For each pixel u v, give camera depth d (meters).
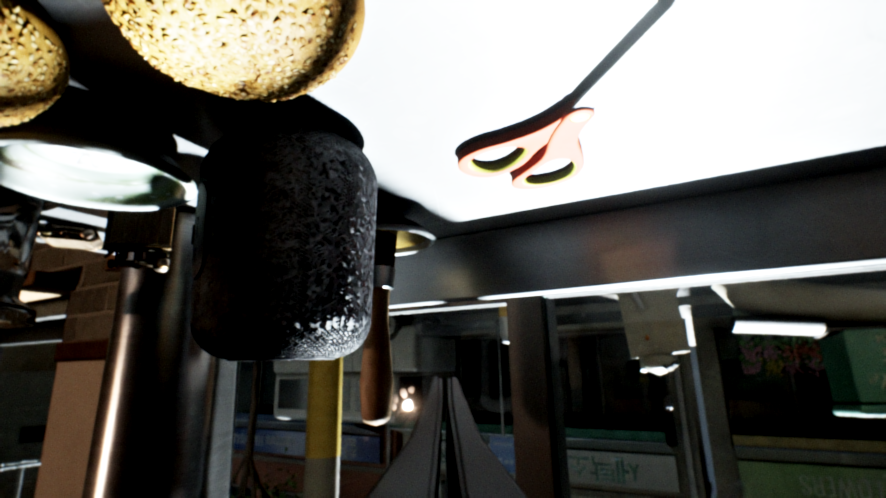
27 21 0.154
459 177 0.318
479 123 0.248
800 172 0.321
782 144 0.279
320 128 0.242
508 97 0.224
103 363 0.915
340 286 0.222
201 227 0.224
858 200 0.313
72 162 0.265
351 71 0.203
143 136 0.255
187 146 0.267
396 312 0.737
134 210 0.328
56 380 0.987
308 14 0.126
